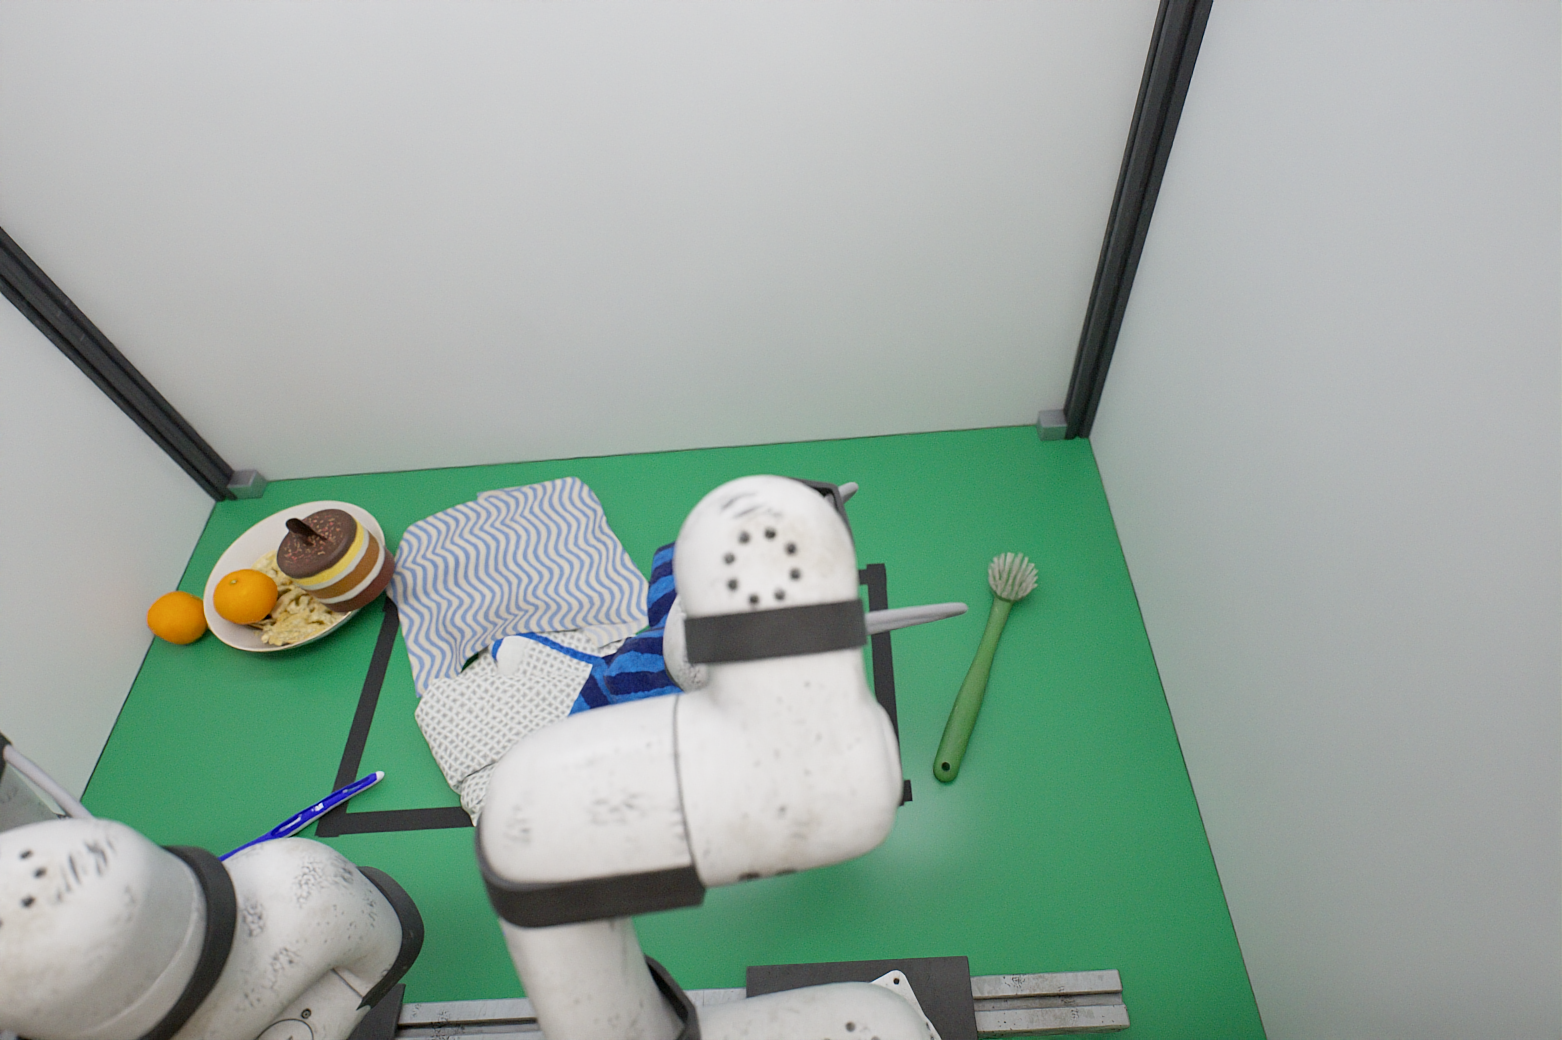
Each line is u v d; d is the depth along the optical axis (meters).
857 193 0.816
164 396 0.999
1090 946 0.742
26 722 0.837
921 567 0.975
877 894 0.779
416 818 0.851
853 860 0.797
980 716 0.869
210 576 0.972
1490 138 0.399
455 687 0.872
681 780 0.335
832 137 0.771
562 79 0.722
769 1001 0.460
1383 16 0.467
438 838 0.838
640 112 0.747
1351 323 0.515
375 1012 0.711
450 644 0.958
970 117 0.760
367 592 0.922
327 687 0.943
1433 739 0.468
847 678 0.344
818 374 1.004
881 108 0.751
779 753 0.335
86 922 0.341
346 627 0.986
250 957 0.437
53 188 0.786
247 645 0.925
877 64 0.720
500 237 0.842
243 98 0.726
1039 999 0.693
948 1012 0.681
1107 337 0.934
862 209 0.830
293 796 0.873
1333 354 0.536
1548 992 0.401
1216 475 0.714
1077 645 0.906
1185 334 0.757
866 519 1.019
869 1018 0.440
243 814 0.866
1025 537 0.988
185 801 0.879
